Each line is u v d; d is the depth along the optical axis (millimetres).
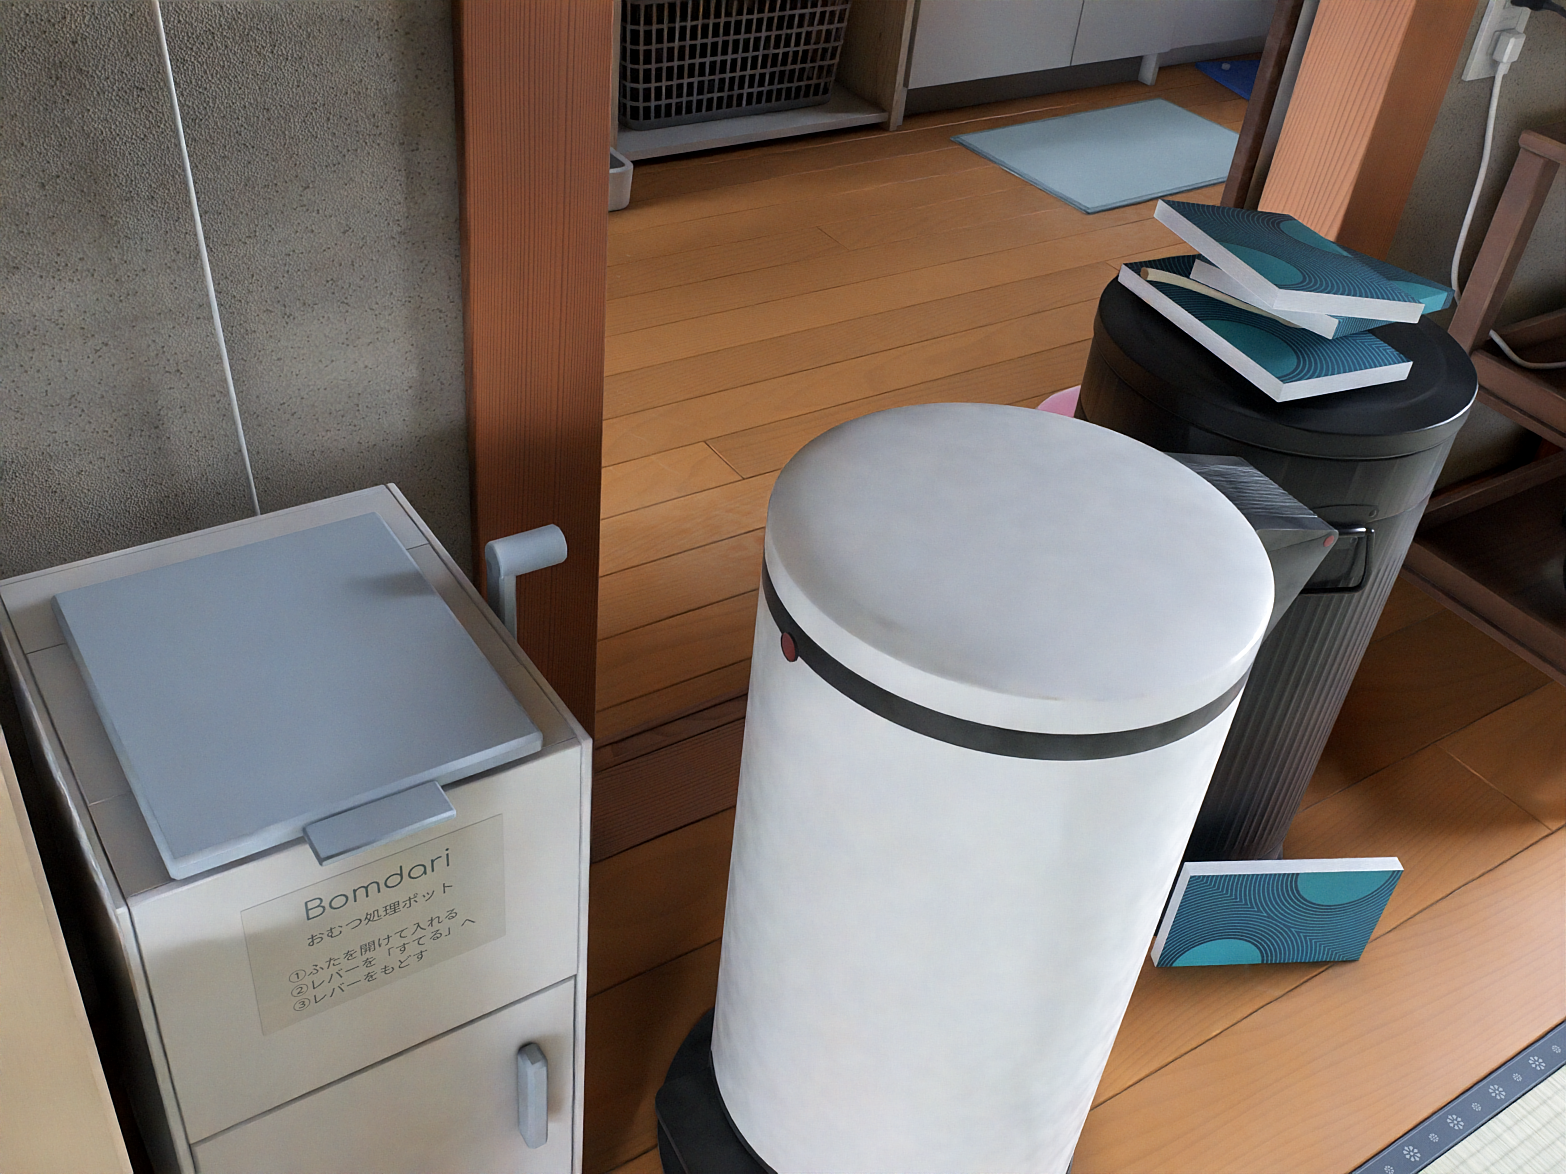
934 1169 1056
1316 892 1376
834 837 905
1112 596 852
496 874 842
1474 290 1609
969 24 3029
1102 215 2827
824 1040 1008
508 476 1132
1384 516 1182
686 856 1472
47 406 921
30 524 958
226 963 763
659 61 2895
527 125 980
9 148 829
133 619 845
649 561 1845
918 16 2947
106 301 906
